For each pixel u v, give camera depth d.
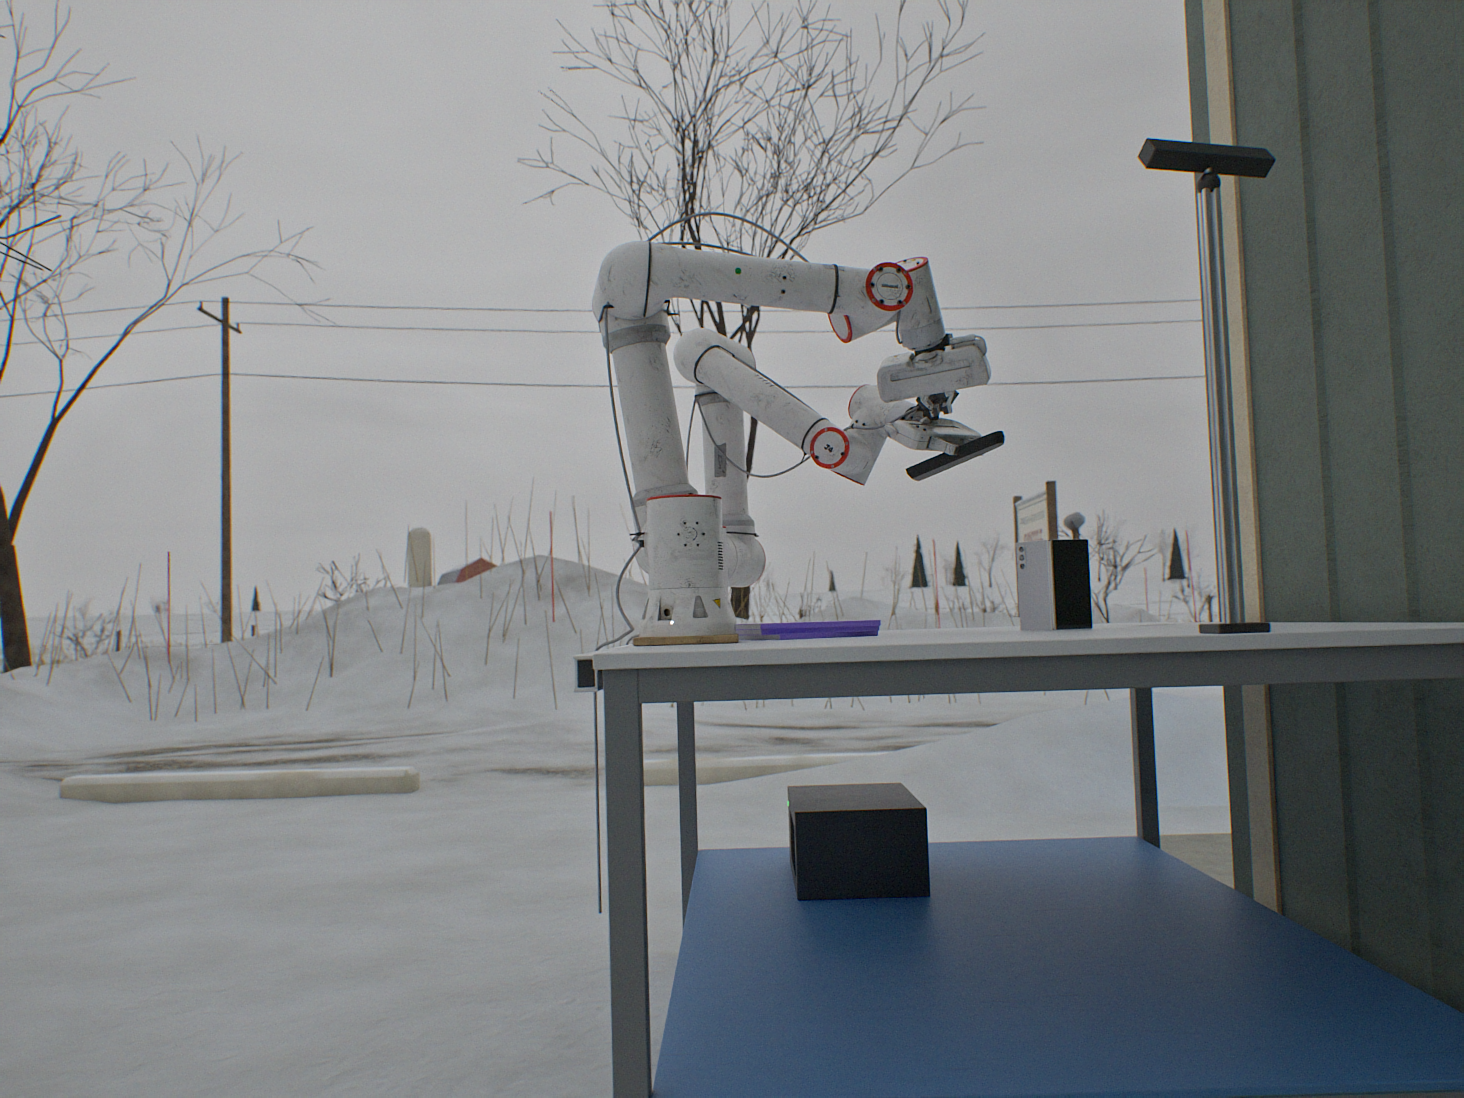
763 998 1.620
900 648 1.293
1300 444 2.048
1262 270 2.174
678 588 1.671
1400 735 1.762
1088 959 1.754
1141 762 2.673
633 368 1.834
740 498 2.371
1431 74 1.633
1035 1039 1.432
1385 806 1.810
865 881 2.178
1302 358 2.031
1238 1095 1.271
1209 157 1.350
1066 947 1.821
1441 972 1.673
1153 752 2.674
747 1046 1.438
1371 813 1.851
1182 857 3.500
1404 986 1.587
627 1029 1.277
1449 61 1.591
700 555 1.678
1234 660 1.301
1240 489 2.279
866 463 2.192
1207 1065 1.334
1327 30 1.912
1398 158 1.720
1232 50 2.274
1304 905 2.086
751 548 2.366
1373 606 1.826
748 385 2.197
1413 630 1.292
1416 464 1.698
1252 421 2.235
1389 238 1.743
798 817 2.186
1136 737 2.683
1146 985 1.625
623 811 1.292
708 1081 1.332
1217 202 1.354
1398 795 1.772
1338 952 1.751
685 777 2.673
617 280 1.740
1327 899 2.002
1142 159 1.352
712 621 1.663
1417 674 1.299
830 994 1.628
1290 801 2.128
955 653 1.292
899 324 1.956
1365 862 1.874
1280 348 2.112
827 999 1.607
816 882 2.178
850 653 1.292
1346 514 1.899
